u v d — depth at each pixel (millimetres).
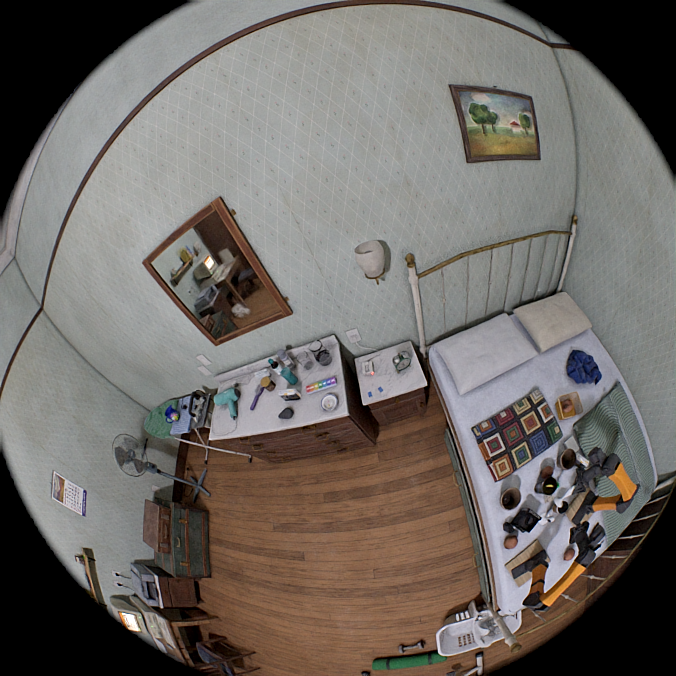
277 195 814
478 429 1007
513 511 660
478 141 658
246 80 412
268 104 520
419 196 881
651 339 396
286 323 1327
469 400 1152
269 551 1306
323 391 1245
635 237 380
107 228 638
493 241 1064
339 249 1042
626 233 448
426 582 859
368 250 981
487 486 812
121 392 1640
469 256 1073
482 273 1224
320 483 1677
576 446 661
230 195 768
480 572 687
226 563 1222
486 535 717
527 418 916
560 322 1046
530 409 934
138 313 1068
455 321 1503
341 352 1530
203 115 474
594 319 990
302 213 891
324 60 402
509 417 968
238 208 818
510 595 316
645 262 353
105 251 717
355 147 707
